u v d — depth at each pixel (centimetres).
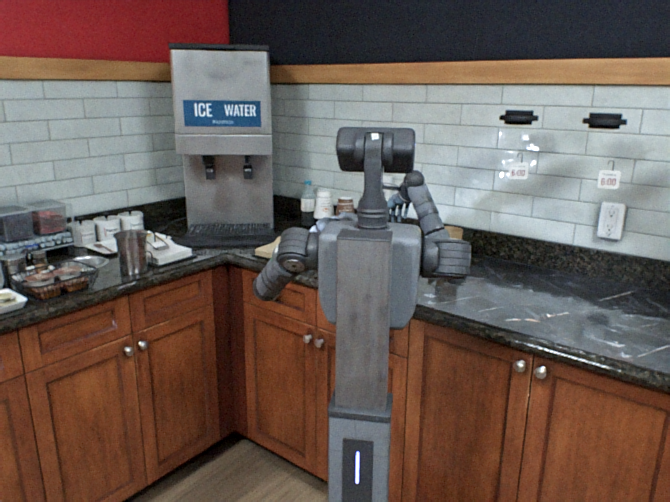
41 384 166.1
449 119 211.8
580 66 178.8
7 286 174.2
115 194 240.7
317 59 245.1
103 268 195.5
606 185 154.0
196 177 237.3
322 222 161.4
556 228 195.9
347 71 234.3
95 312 176.2
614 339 144.1
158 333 197.2
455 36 204.2
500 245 208.7
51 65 208.8
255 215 245.2
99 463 188.3
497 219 208.6
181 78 210.6
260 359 219.1
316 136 254.0
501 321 154.2
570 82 181.7
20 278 174.7
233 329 225.2
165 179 259.5
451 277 124.5
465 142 209.8
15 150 205.2
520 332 147.5
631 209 179.8
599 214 186.2
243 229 233.7
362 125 236.9
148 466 204.6
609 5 171.7
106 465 190.7
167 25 247.1
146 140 248.1
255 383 223.5
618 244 184.5
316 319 194.5
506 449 157.8
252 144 220.8
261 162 239.0
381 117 230.2
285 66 254.7
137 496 214.4
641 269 180.6
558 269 197.3
